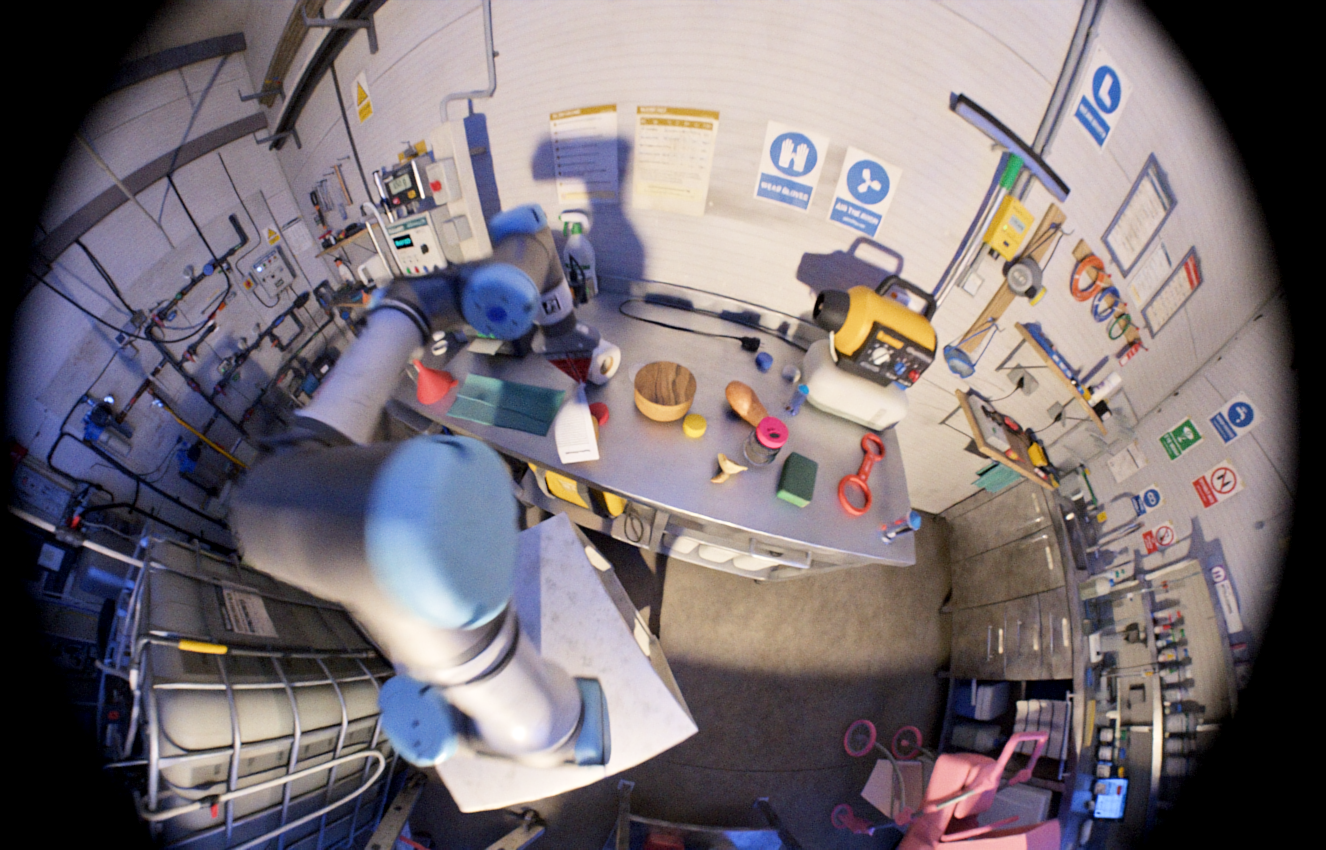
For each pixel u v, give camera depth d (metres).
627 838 0.251
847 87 0.216
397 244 0.568
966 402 0.599
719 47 0.232
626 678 0.283
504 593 0.088
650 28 0.213
